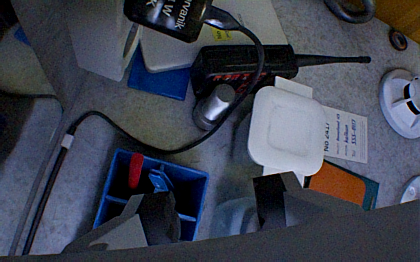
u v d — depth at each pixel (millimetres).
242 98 270
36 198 269
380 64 428
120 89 317
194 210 254
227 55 292
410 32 453
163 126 320
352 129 383
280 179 105
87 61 255
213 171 322
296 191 95
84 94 305
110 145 300
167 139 317
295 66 313
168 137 318
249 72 295
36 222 258
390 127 404
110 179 228
